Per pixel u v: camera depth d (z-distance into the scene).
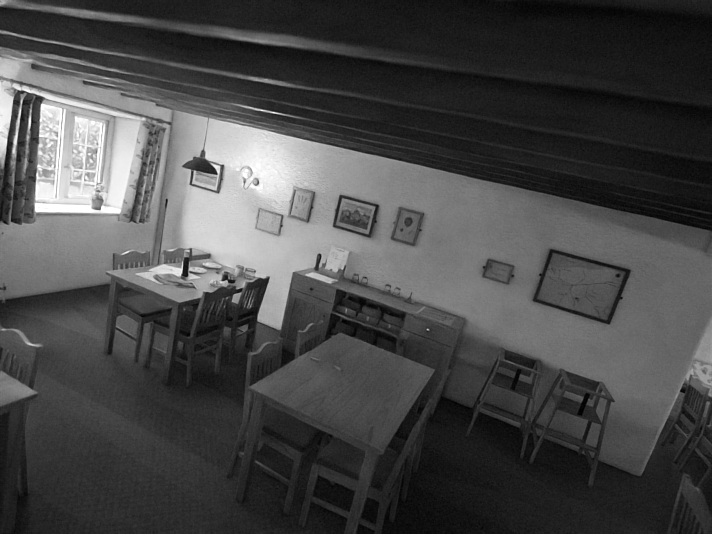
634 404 3.725
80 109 4.572
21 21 1.837
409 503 2.771
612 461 3.845
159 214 5.538
